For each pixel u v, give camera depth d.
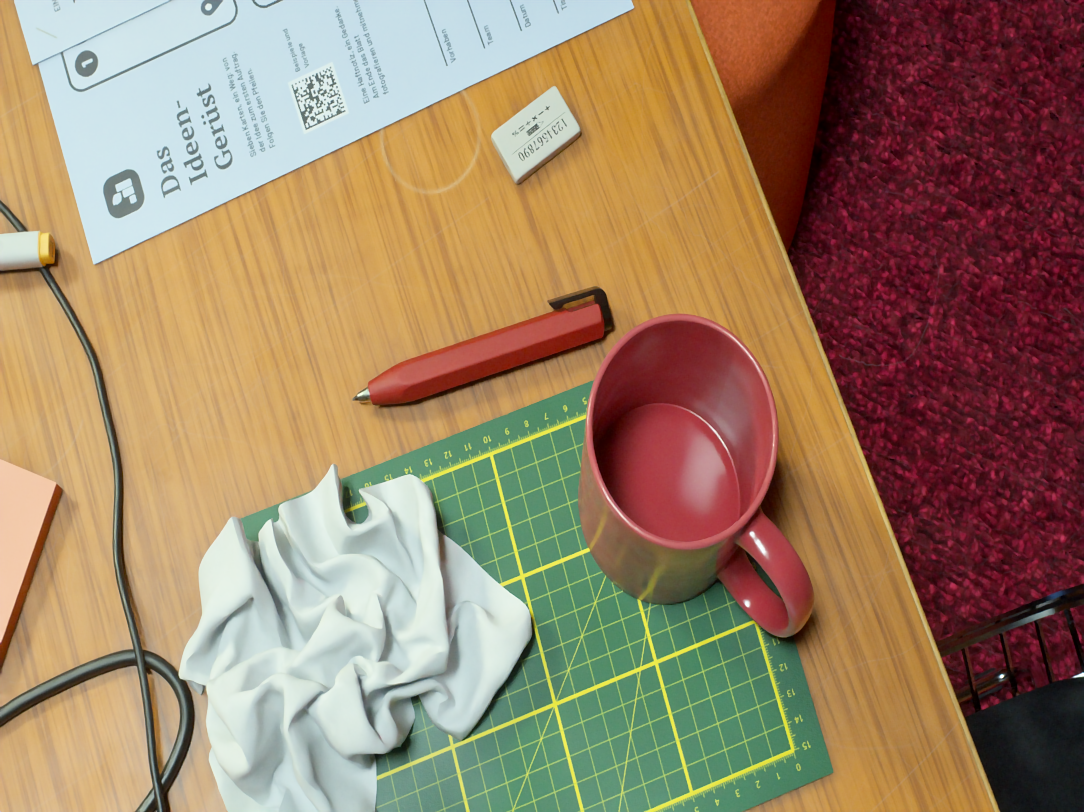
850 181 1.537
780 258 0.726
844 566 0.690
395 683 0.632
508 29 0.754
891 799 0.664
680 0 0.760
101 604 0.682
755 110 1.118
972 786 0.666
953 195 1.537
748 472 0.665
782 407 0.708
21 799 0.660
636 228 0.729
